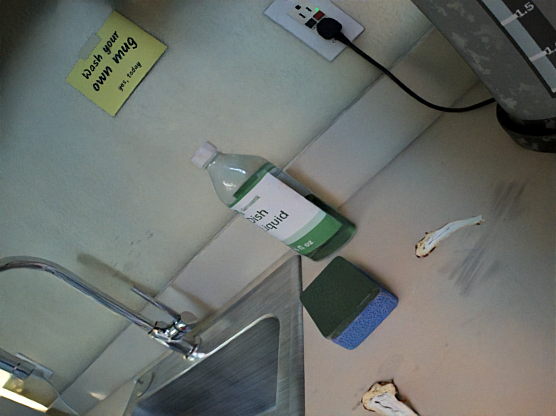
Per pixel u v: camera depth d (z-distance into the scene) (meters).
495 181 0.287
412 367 0.224
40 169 0.541
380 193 0.456
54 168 0.540
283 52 0.451
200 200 0.558
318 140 0.486
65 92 0.479
